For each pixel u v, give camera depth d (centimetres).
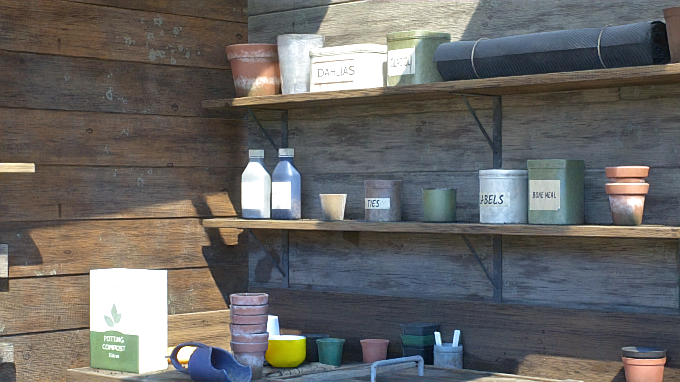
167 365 315.2
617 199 267.1
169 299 347.0
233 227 339.8
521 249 301.0
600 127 286.1
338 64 317.6
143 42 340.9
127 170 337.3
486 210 288.7
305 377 279.1
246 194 346.9
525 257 300.2
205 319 346.7
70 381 314.9
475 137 310.0
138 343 307.9
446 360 302.6
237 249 364.8
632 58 264.7
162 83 345.7
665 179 275.2
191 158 352.6
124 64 336.7
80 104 326.2
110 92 333.1
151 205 342.6
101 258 330.7
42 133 318.2
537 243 297.9
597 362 283.0
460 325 309.1
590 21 288.0
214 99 358.9
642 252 279.2
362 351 317.6
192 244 352.9
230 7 363.1
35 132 316.7
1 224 309.9
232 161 363.5
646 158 278.3
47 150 319.0
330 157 343.1
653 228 254.8
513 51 282.9
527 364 295.8
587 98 288.4
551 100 295.0
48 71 319.6
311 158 347.9
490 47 288.1
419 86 295.9
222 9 360.9
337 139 341.3
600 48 268.7
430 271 319.8
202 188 355.7
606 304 285.8
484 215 289.2
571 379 287.6
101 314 315.7
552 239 295.1
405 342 310.6
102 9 331.7
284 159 339.0
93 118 329.5
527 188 290.0
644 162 278.6
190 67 353.0
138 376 303.6
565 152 292.4
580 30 274.3
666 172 275.1
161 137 345.3
